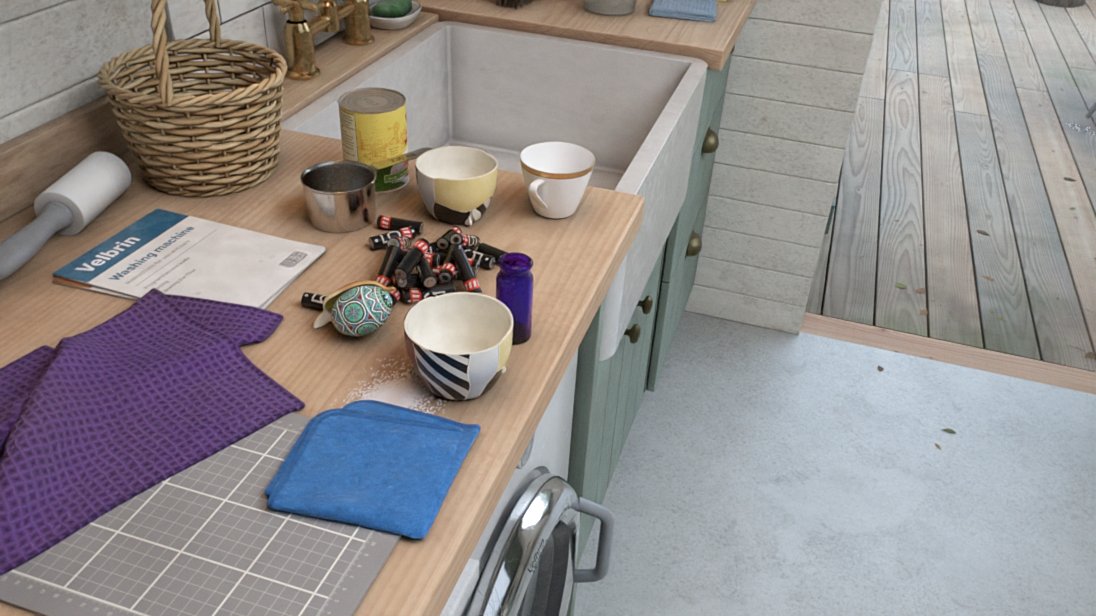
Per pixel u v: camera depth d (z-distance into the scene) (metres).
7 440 0.641
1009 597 1.758
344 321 0.797
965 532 1.893
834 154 2.164
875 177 3.323
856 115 3.827
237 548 0.615
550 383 0.804
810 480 1.997
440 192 0.971
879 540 1.862
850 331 2.488
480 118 1.747
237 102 0.972
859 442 2.110
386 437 0.703
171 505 0.644
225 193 1.035
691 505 1.917
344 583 0.596
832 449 2.085
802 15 2.020
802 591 1.745
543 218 1.031
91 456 0.674
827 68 2.064
